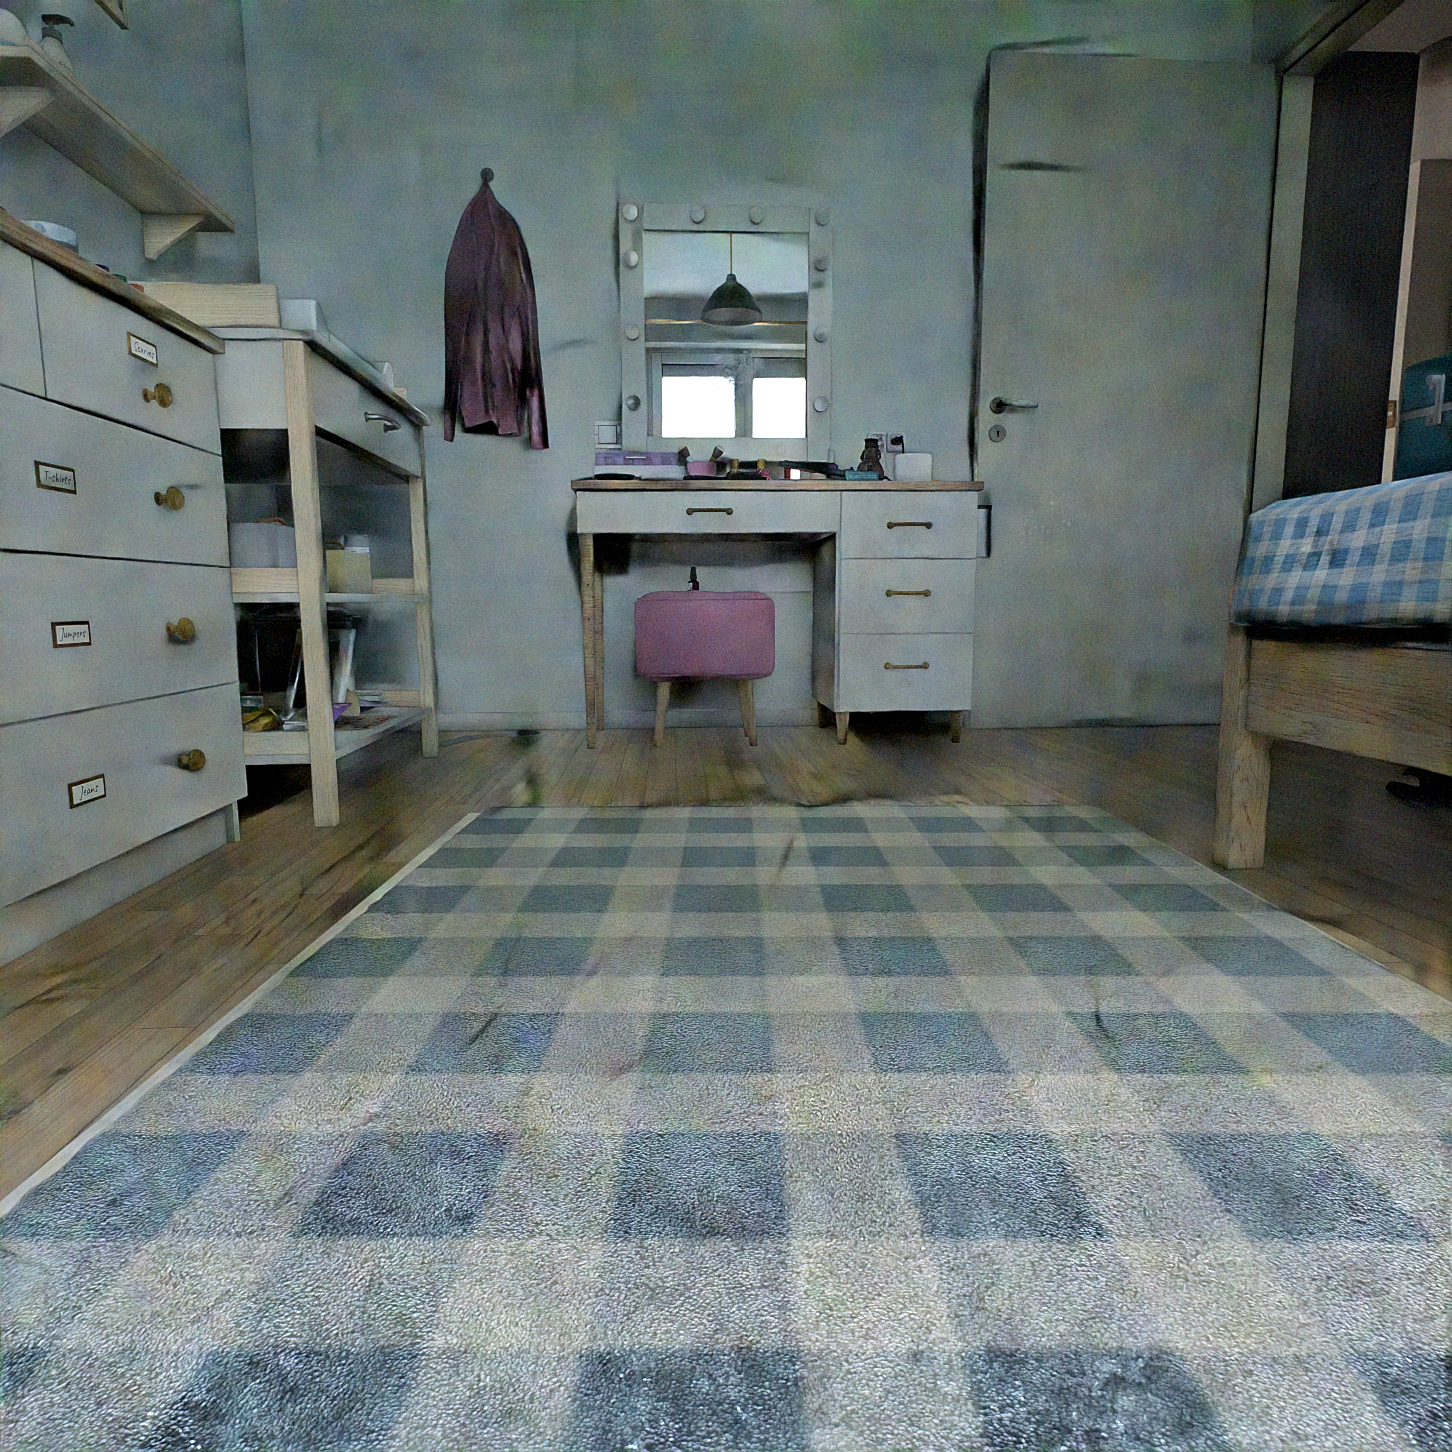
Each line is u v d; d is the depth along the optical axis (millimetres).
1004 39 2830
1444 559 979
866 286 2902
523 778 2185
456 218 2803
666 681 2599
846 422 2954
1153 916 1198
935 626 2599
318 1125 729
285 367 1605
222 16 2577
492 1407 473
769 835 1621
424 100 2754
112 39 2060
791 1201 633
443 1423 464
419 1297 548
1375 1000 947
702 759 2434
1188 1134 711
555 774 2234
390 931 1161
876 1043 858
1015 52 2665
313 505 1642
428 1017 918
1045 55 2674
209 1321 531
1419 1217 614
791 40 2794
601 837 1614
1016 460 2823
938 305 2923
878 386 2945
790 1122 730
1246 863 1415
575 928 1165
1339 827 1678
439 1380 490
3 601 1031
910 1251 584
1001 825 1684
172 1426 464
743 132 2820
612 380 2893
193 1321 531
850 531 2549
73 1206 636
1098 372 2811
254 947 1121
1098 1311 535
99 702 1201
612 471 2632
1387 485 1107
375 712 2348
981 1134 711
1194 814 1784
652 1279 562
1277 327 2878
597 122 2791
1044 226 2738
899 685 2615
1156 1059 827
